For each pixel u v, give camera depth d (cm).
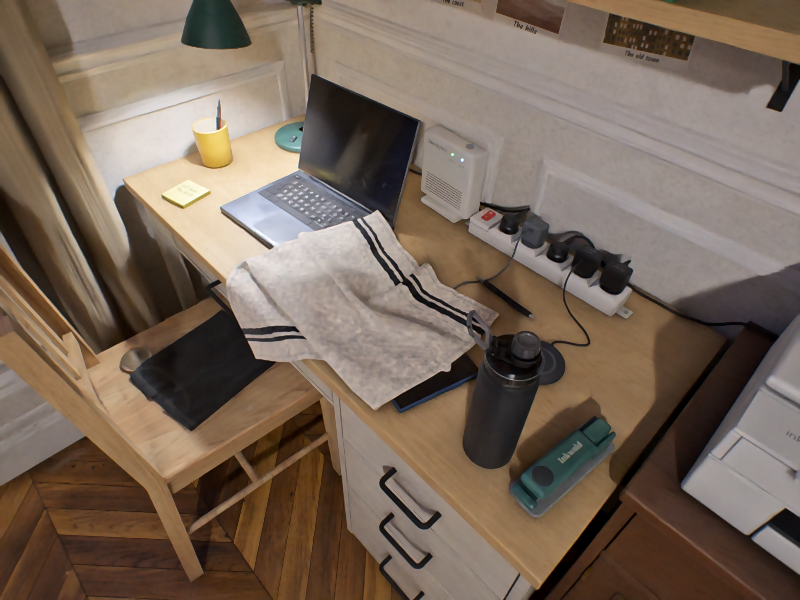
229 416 107.7
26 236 105.6
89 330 123.0
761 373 63.9
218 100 128.6
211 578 126.5
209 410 107.9
